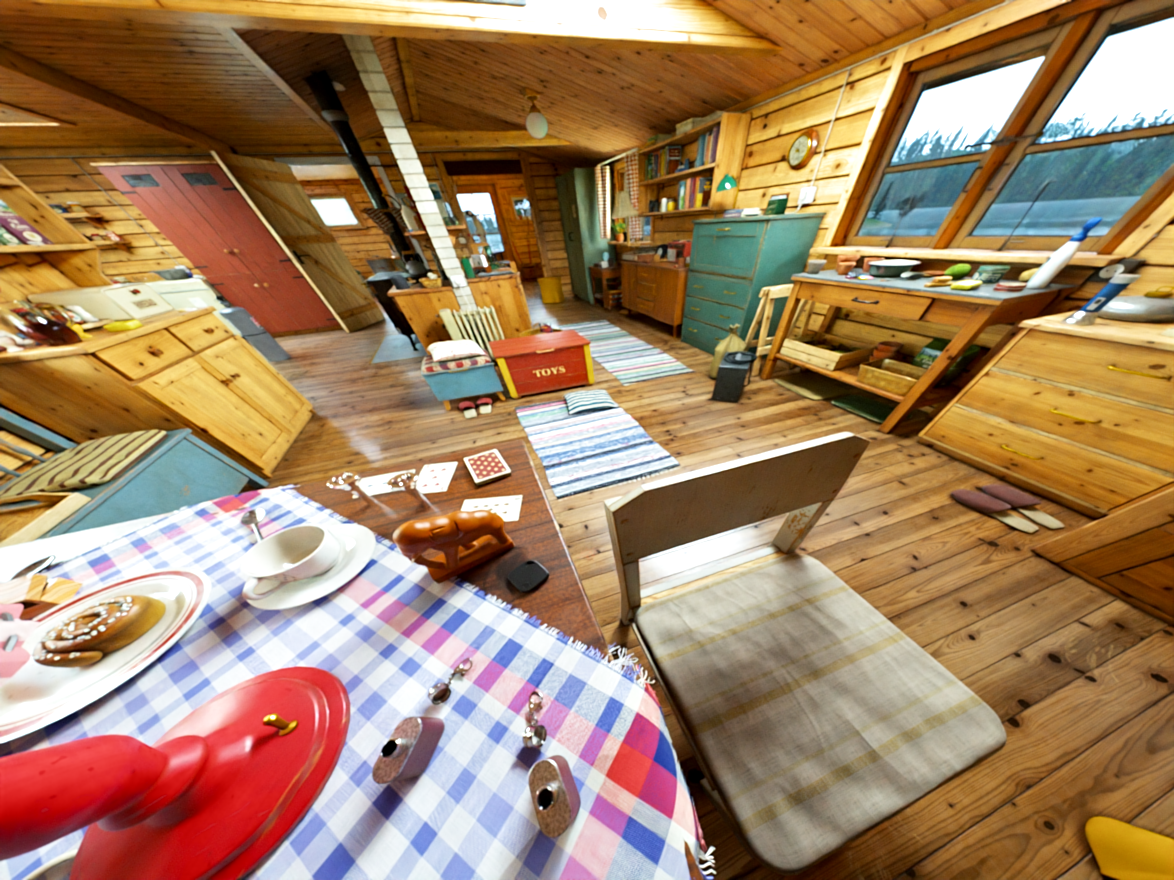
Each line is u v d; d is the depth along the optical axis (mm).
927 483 1375
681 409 2031
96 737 191
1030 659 833
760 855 372
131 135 2857
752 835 382
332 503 516
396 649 326
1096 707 748
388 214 2797
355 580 395
